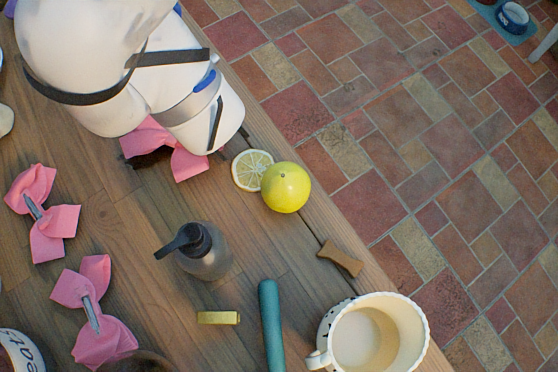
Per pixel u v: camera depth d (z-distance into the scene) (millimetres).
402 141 1488
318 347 364
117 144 467
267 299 396
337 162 1449
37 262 402
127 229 435
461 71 1614
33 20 181
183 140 377
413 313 350
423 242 1367
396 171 1448
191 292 417
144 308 409
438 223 1392
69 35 189
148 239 433
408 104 1543
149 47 289
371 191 1419
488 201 1428
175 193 451
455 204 1418
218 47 1589
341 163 1448
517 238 1385
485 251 1365
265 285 404
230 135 391
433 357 404
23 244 422
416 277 1327
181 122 346
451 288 1318
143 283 417
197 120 360
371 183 1428
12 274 410
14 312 396
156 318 406
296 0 1691
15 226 428
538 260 1361
